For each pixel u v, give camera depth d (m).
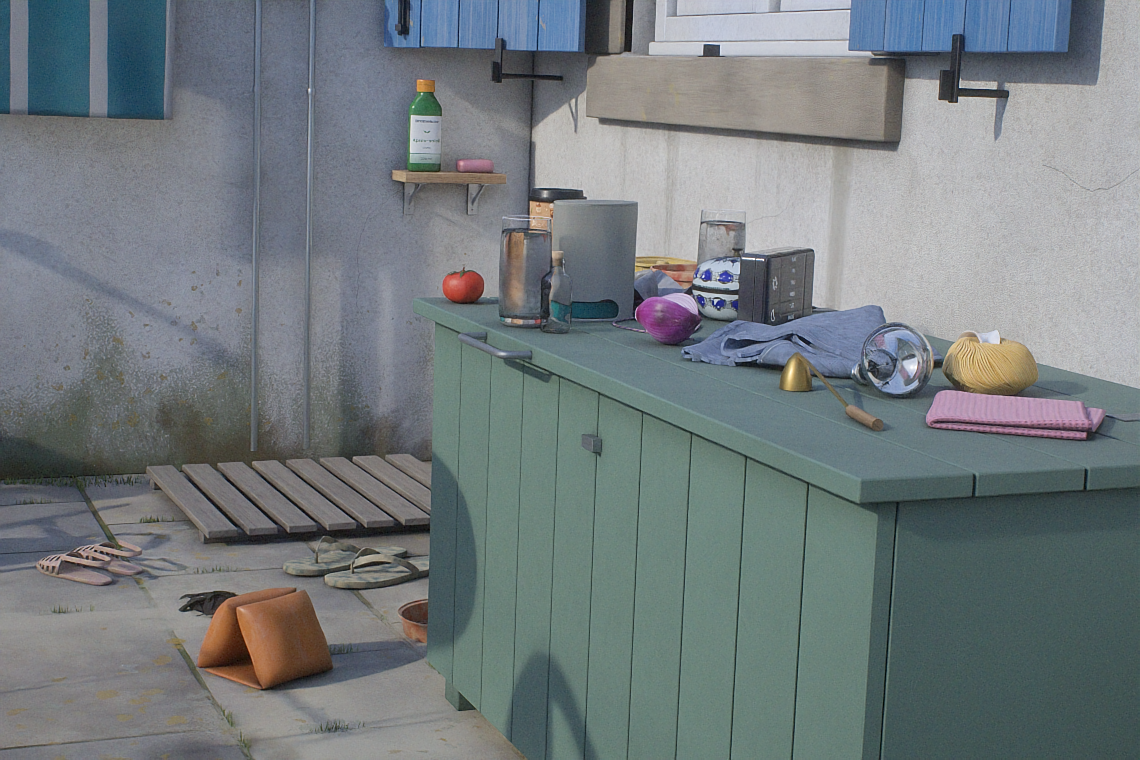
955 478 1.558
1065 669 1.654
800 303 2.445
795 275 2.419
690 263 3.222
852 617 1.595
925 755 1.612
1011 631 1.624
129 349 4.086
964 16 2.580
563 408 2.200
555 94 4.212
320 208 4.194
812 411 1.832
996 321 2.664
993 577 1.608
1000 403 1.849
